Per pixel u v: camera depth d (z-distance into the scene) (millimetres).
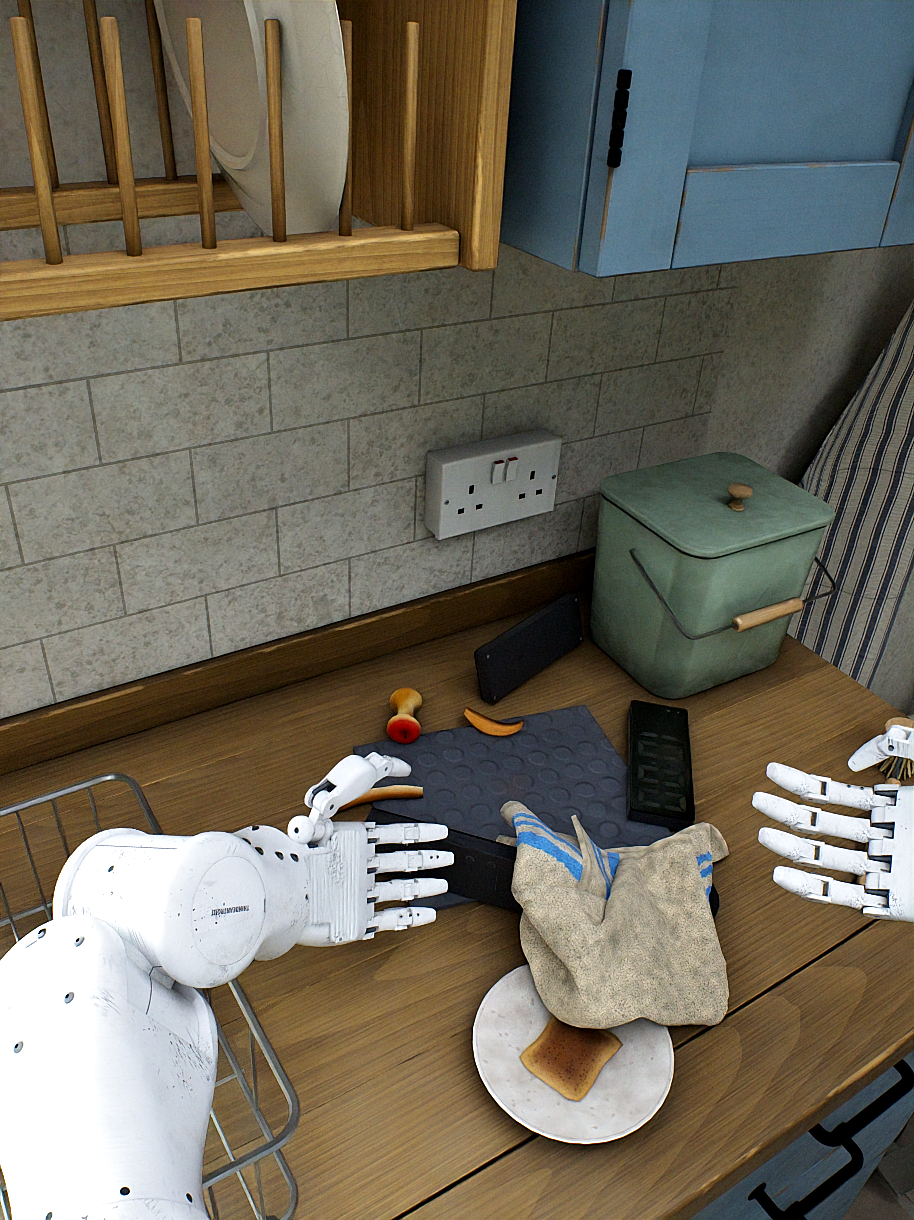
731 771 946
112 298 482
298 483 912
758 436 1262
